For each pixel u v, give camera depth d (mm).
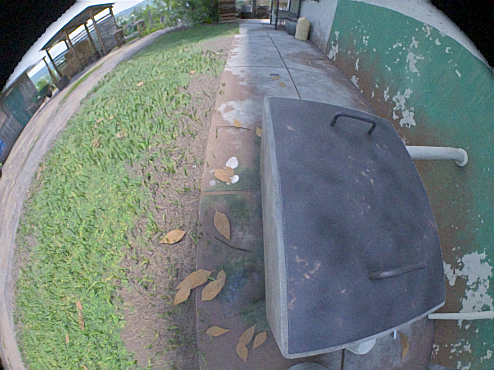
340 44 944
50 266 509
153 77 992
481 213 278
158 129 760
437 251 275
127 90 938
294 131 354
